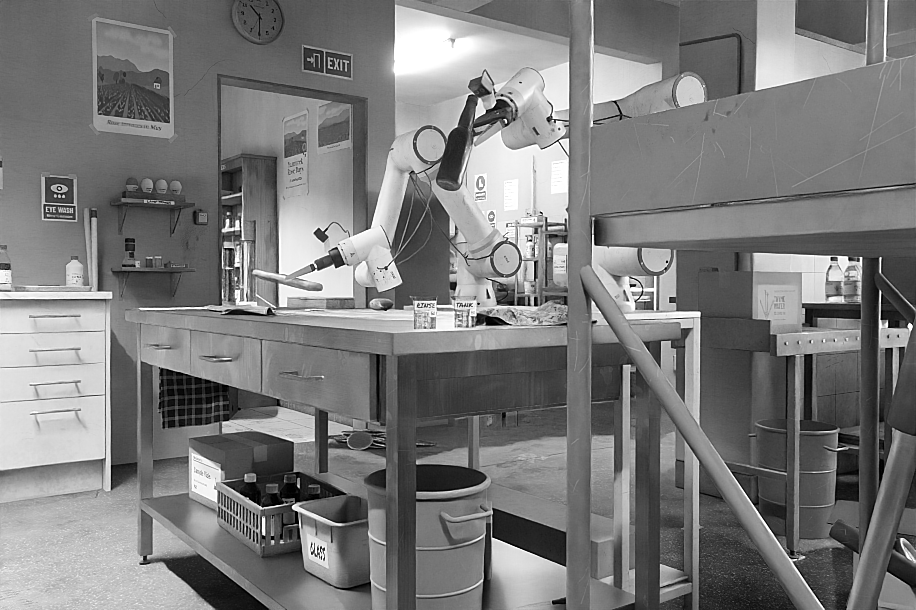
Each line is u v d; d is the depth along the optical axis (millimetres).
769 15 3502
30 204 4029
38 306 3550
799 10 6642
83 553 2869
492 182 8507
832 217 645
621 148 800
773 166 668
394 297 5254
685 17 3738
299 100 6008
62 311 3605
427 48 7136
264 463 2625
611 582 2173
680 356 3777
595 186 829
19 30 3990
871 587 562
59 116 4097
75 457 3648
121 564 2754
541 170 7895
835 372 4087
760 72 3475
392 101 5217
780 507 3085
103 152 4218
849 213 634
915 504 3557
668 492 3726
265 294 6310
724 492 701
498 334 1516
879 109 600
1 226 3959
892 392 3187
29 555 2851
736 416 3541
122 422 4298
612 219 831
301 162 5986
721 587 2555
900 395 538
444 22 6462
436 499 1631
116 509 3428
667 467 4242
